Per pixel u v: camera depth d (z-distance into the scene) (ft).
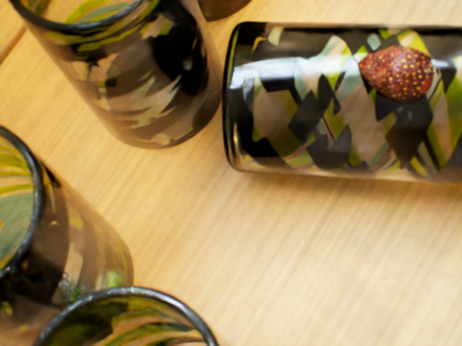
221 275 1.507
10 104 1.676
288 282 1.486
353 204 1.515
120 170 1.598
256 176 1.557
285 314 1.469
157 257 1.534
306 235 1.509
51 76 1.683
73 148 1.627
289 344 1.452
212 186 1.563
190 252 1.528
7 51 1.732
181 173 1.579
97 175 1.602
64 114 1.652
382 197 1.511
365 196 1.516
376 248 1.484
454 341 1.416
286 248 1.506
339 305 1.461
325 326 1.453
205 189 1.563
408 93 1.248
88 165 1.611
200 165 1.579
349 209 1.513
